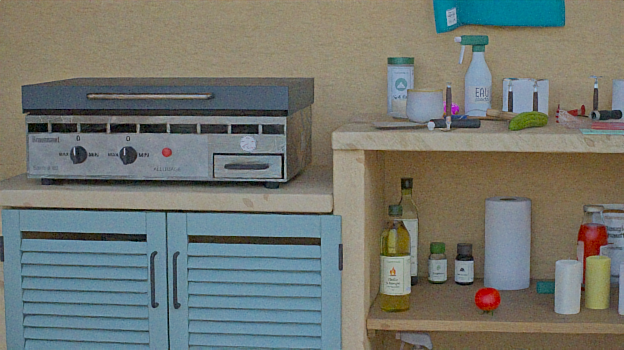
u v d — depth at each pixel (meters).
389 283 3.108
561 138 2.886
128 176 3.084
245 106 3.025
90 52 3.613
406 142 2.929
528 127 3.066
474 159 3.516
